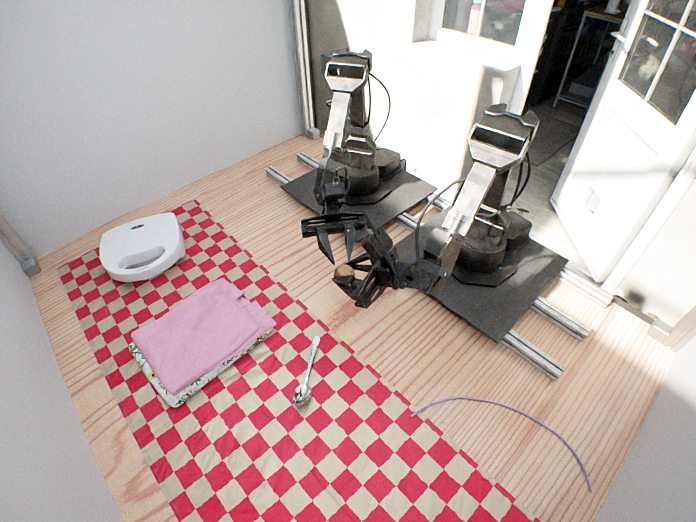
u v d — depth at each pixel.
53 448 0.555
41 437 0.540
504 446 0.706
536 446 0.703
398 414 0.757
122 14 0.914
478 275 0.954
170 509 0.637
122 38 0.947
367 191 1.187
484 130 0.647
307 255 1.079
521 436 0.718
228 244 1.117
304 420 0.752
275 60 1.308
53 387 0.721
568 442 0.704
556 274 0.963
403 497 0.650
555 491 0.644
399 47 1.937
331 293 0.981
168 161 1.242
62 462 0.554
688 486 0.414
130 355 0.859
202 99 1.206
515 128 0.630
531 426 0.730
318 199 0.893
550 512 0.621
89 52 0.911
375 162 1.197
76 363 0.844
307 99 1.465
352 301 0.962
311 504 0.645
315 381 0.811
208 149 1.323
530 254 1.015
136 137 1.124
